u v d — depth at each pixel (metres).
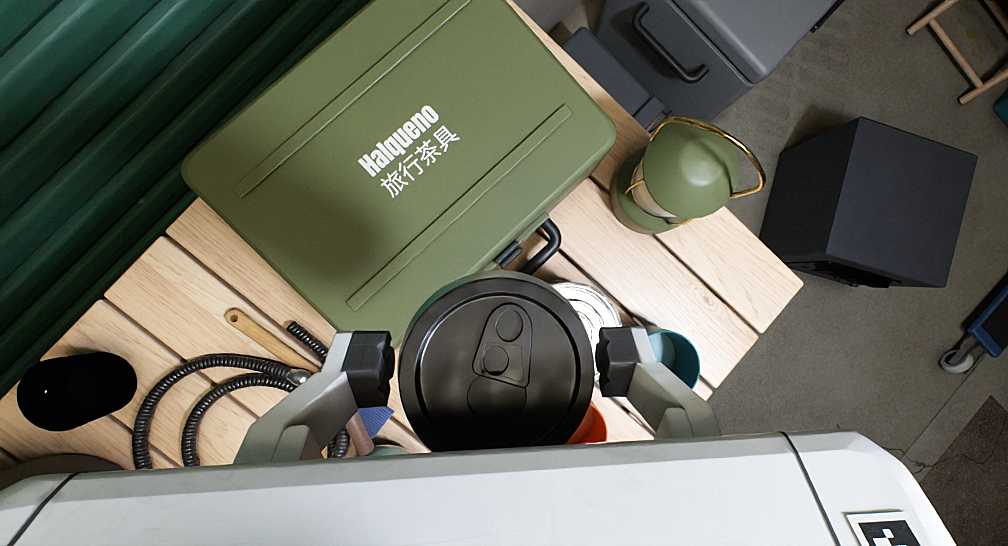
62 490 0.087
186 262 0.499
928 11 1.376
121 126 0.651
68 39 0.517
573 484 0.098
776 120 1.322
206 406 0.494
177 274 0.498
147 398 0.485
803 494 0.102
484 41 0.417
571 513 0.094
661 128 0.383
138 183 0.743
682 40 0.966
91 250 0.780
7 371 0.834
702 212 0.420
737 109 1.307
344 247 0.405
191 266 0.500
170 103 0.680
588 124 0.430
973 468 1.428
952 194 1.049
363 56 0.404
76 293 0.815
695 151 0.396
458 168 0.416
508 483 0.097
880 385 1.382
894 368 1.387
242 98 0.801
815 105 1.337
